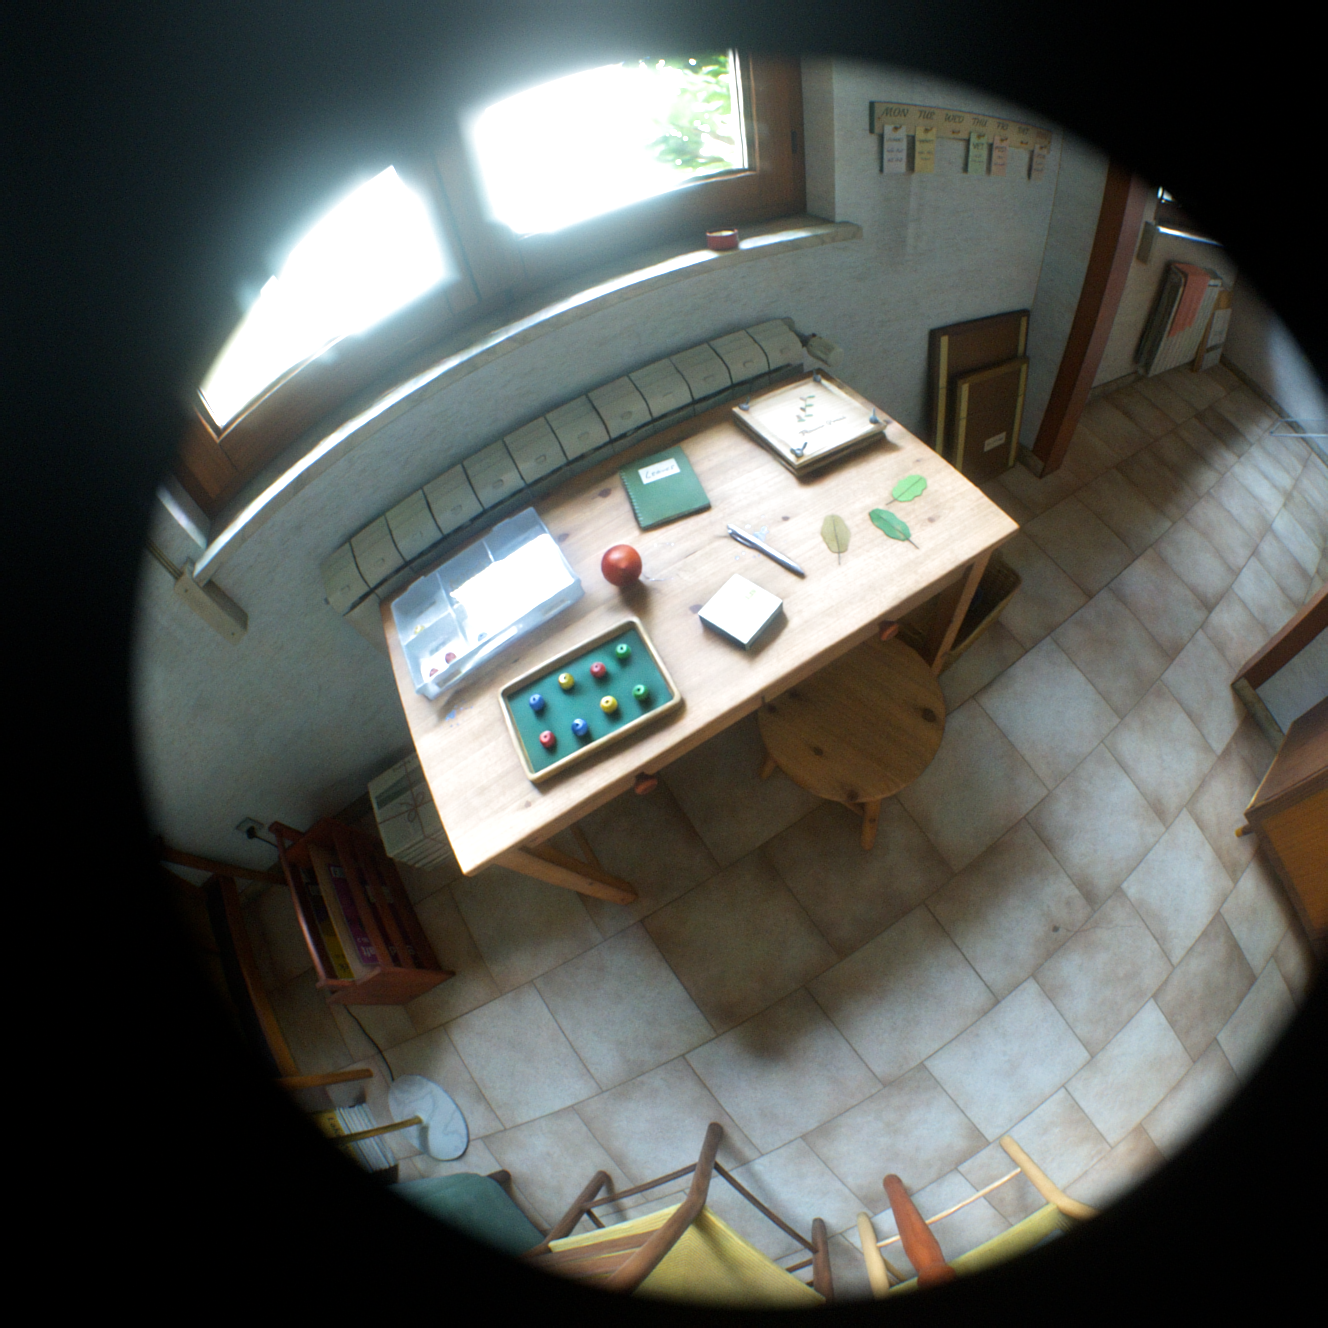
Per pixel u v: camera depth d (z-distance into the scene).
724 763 1.410
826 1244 0.723
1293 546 1.664
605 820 1.358
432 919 1.243
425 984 1.096
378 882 1.117
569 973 1.189
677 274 0.755
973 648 1.512
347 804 1.302
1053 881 1.221
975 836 1.292
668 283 0.762
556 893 1.279
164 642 0.584
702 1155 0.810
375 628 0.856
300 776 1.098
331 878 1.041
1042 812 1.302
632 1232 0.564
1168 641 1.489
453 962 1.193
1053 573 1.613
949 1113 0.985
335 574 0.758
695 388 0.910
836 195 0.781
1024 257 1.132
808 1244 0.698
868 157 0.717
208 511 0.589
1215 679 1.420
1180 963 1.067
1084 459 1.847
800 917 1.236
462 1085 1.034
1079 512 1.724
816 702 0.978
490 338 0.690
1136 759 1.337
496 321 0.719
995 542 0.780
